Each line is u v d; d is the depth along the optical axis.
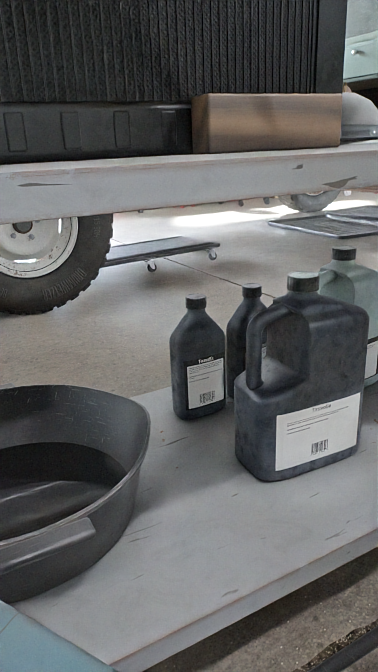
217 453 0.874
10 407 0.898
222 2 0.662
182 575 0.629
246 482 0.796
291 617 0.728
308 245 3.288
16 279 2.057
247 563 0.642
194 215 4.933
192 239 3.117
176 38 0.647
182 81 0.667
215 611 0.580
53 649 0.245
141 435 0.779
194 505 0.750
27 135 0.591
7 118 0.574
